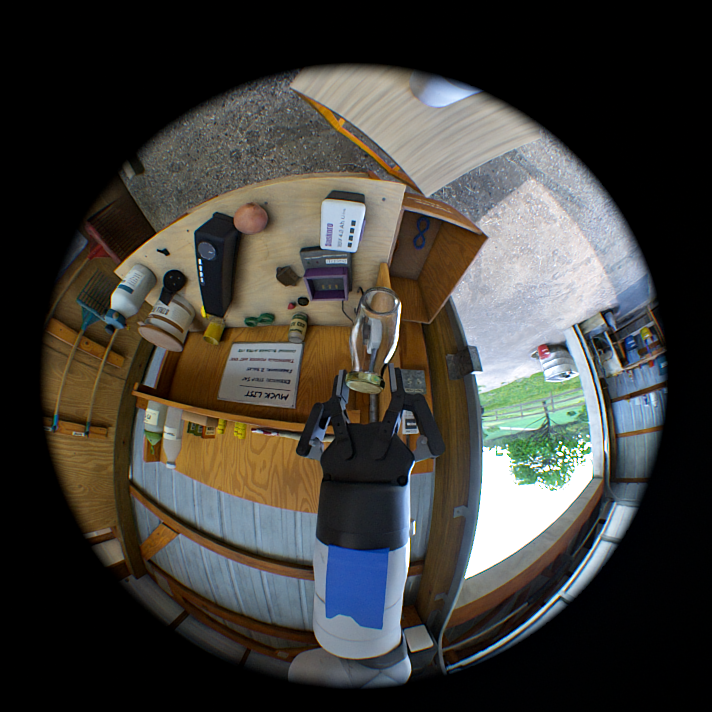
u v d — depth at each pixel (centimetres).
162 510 39.5
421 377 68.7
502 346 211.7
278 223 25.4
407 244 58.7
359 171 47.4
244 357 60.1
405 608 30.5
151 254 18.8
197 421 35.6
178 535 37.0
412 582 42.3
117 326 17.4
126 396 50.4
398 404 14.1
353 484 9.1
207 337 56.7
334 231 20.4
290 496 44.7
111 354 35.6
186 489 51.9
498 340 197.6
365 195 20.5
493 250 78.1
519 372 316.4
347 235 21.1
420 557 49.2
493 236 67.5
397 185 17.7
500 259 82.8
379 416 33.2
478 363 53.7
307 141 28.3
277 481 46.2
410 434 65.2
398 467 10.9
